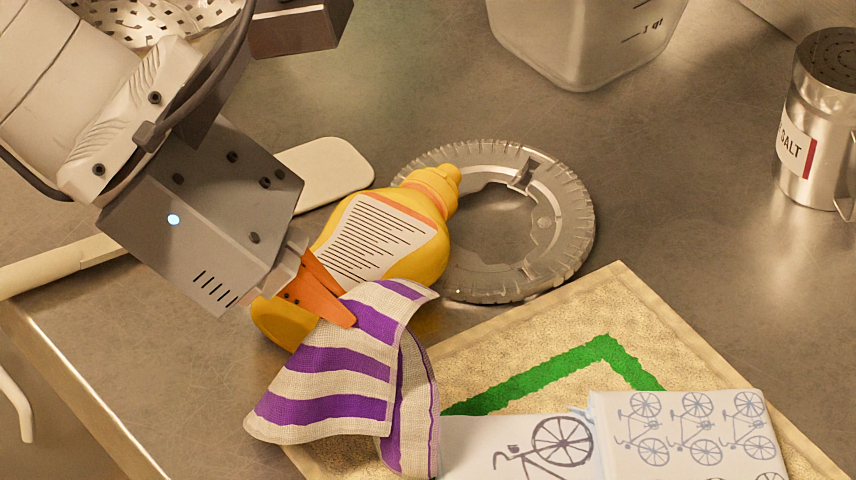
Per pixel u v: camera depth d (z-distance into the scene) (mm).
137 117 932
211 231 977
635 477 1110
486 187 1309
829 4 1395
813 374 1203
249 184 1015
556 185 1288
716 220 1298
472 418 1146
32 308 1208
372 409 1080
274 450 1137
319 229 1272
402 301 1037
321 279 1038
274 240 1001
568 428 1144
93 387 1165
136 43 1376
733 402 1153
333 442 1139
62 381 1192
